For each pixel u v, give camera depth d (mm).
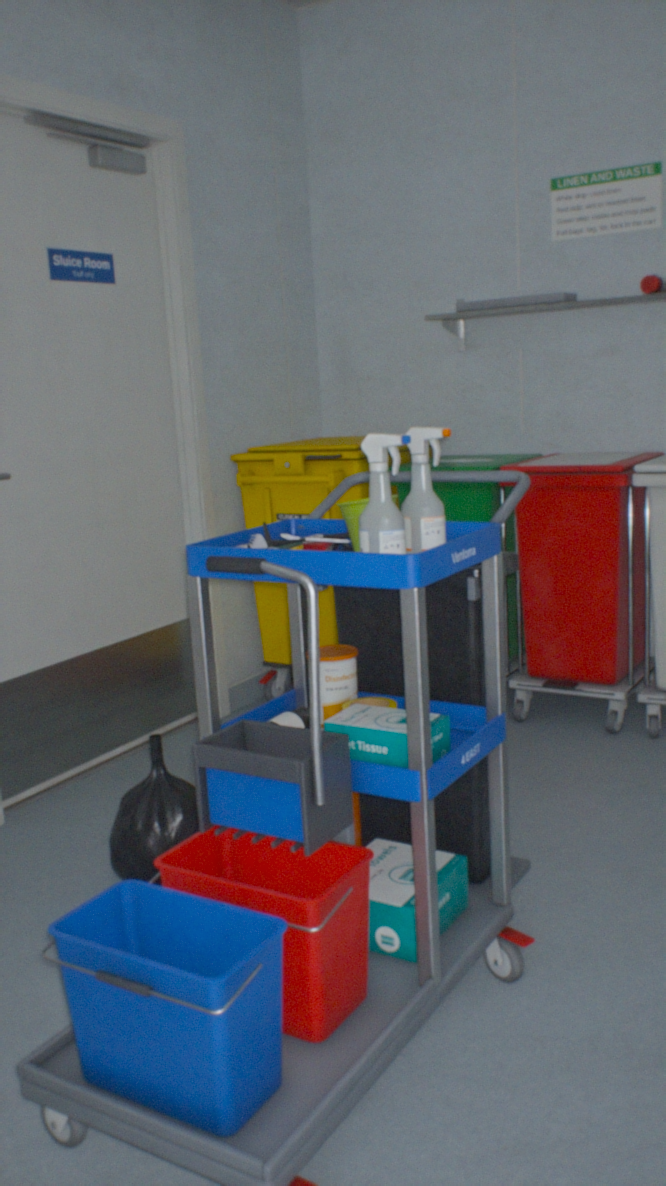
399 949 1983
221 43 3847
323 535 2120
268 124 4117
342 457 3746
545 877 2630
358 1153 1733
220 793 1838
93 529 3536
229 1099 1525
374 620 2263
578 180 3793
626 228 3739
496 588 2028
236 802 1822
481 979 2207
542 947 2314
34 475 3305
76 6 3246
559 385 3982
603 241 3793
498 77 3874
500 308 3835
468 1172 1677
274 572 1716
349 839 1887
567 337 3930
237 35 3924
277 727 1901
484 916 2124
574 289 3881
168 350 3807
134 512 3702
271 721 2115
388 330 4311
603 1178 1648
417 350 4261
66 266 3366
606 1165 1674
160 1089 1585
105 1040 1626
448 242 4101
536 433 4067
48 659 3397
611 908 2461
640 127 3652
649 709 3539
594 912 2448
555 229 3870
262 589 4095
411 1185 1658
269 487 3960
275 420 4266
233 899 1758
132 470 3682
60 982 2294
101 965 1585
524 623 3740
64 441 3404
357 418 4468
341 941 1761
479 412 4173
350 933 1786
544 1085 1869
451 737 2111
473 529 2058
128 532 3681
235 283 3995
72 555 3461
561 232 3861
